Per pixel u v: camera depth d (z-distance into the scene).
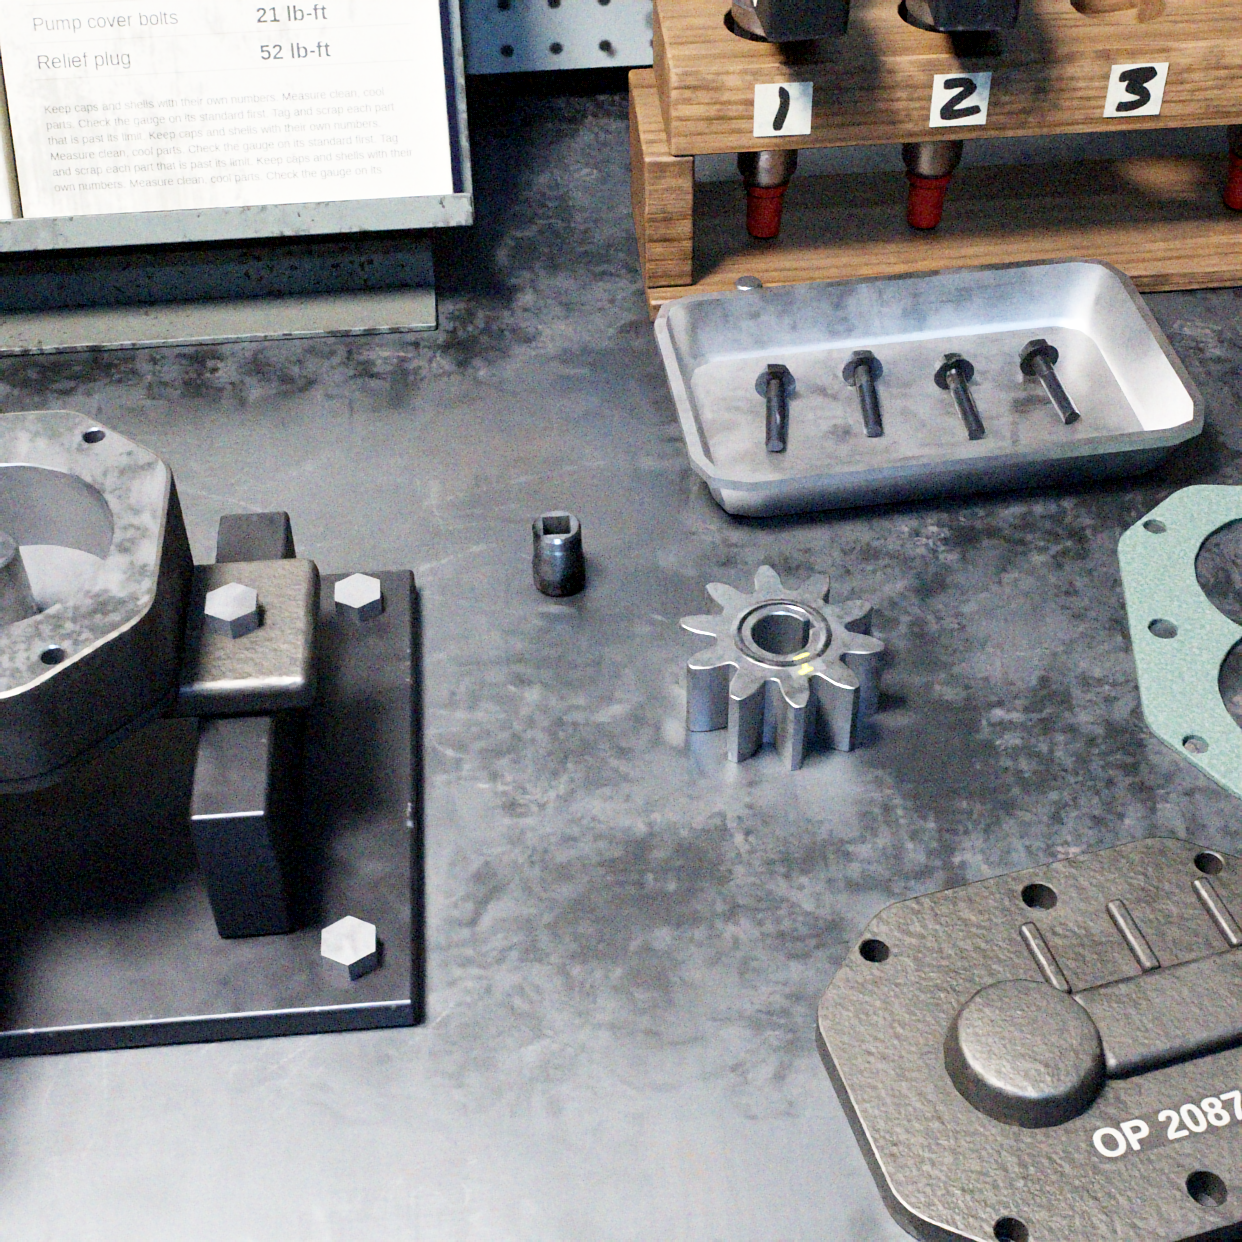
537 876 0.642
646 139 0.832
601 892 0.637
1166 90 0.819
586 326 0.867
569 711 0.696
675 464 0.796
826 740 0.680
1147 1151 0.552
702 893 0.636
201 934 0.612
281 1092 0.583
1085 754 0.677
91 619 0.557
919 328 0.849
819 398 0.820
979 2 0.763
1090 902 0.616
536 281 0.893
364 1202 0.557
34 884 0.627
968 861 0.644
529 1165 0.564
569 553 0.726
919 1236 0.544
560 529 0.735
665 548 0.759
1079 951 0.602
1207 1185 0.552
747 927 0.625
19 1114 0.579
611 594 0.740
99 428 0.621
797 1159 0.565
